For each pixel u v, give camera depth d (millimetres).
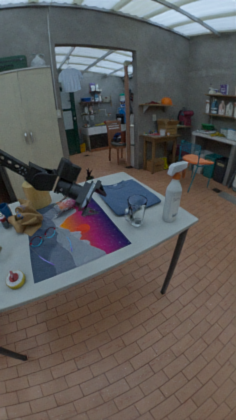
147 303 1055
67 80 3088
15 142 1640
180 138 3433
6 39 1196
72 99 3815
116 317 983
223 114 2322
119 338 855
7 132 1538
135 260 1407
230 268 1198
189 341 780
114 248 575
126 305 1056
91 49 2475
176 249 813
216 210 1947
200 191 2400
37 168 452
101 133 4650
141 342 821
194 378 580
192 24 1661
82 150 4821
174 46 2198
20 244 605
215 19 1317
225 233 1574
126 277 1263
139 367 688
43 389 560
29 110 1544
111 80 4470
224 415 349
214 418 353
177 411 439
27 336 838
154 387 577
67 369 681
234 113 2121
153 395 539
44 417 419
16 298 404
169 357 717
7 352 571
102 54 2739
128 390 577
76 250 574
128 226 675
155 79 2435
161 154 3388
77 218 740
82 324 942
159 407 475
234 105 2067
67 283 459
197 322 878
